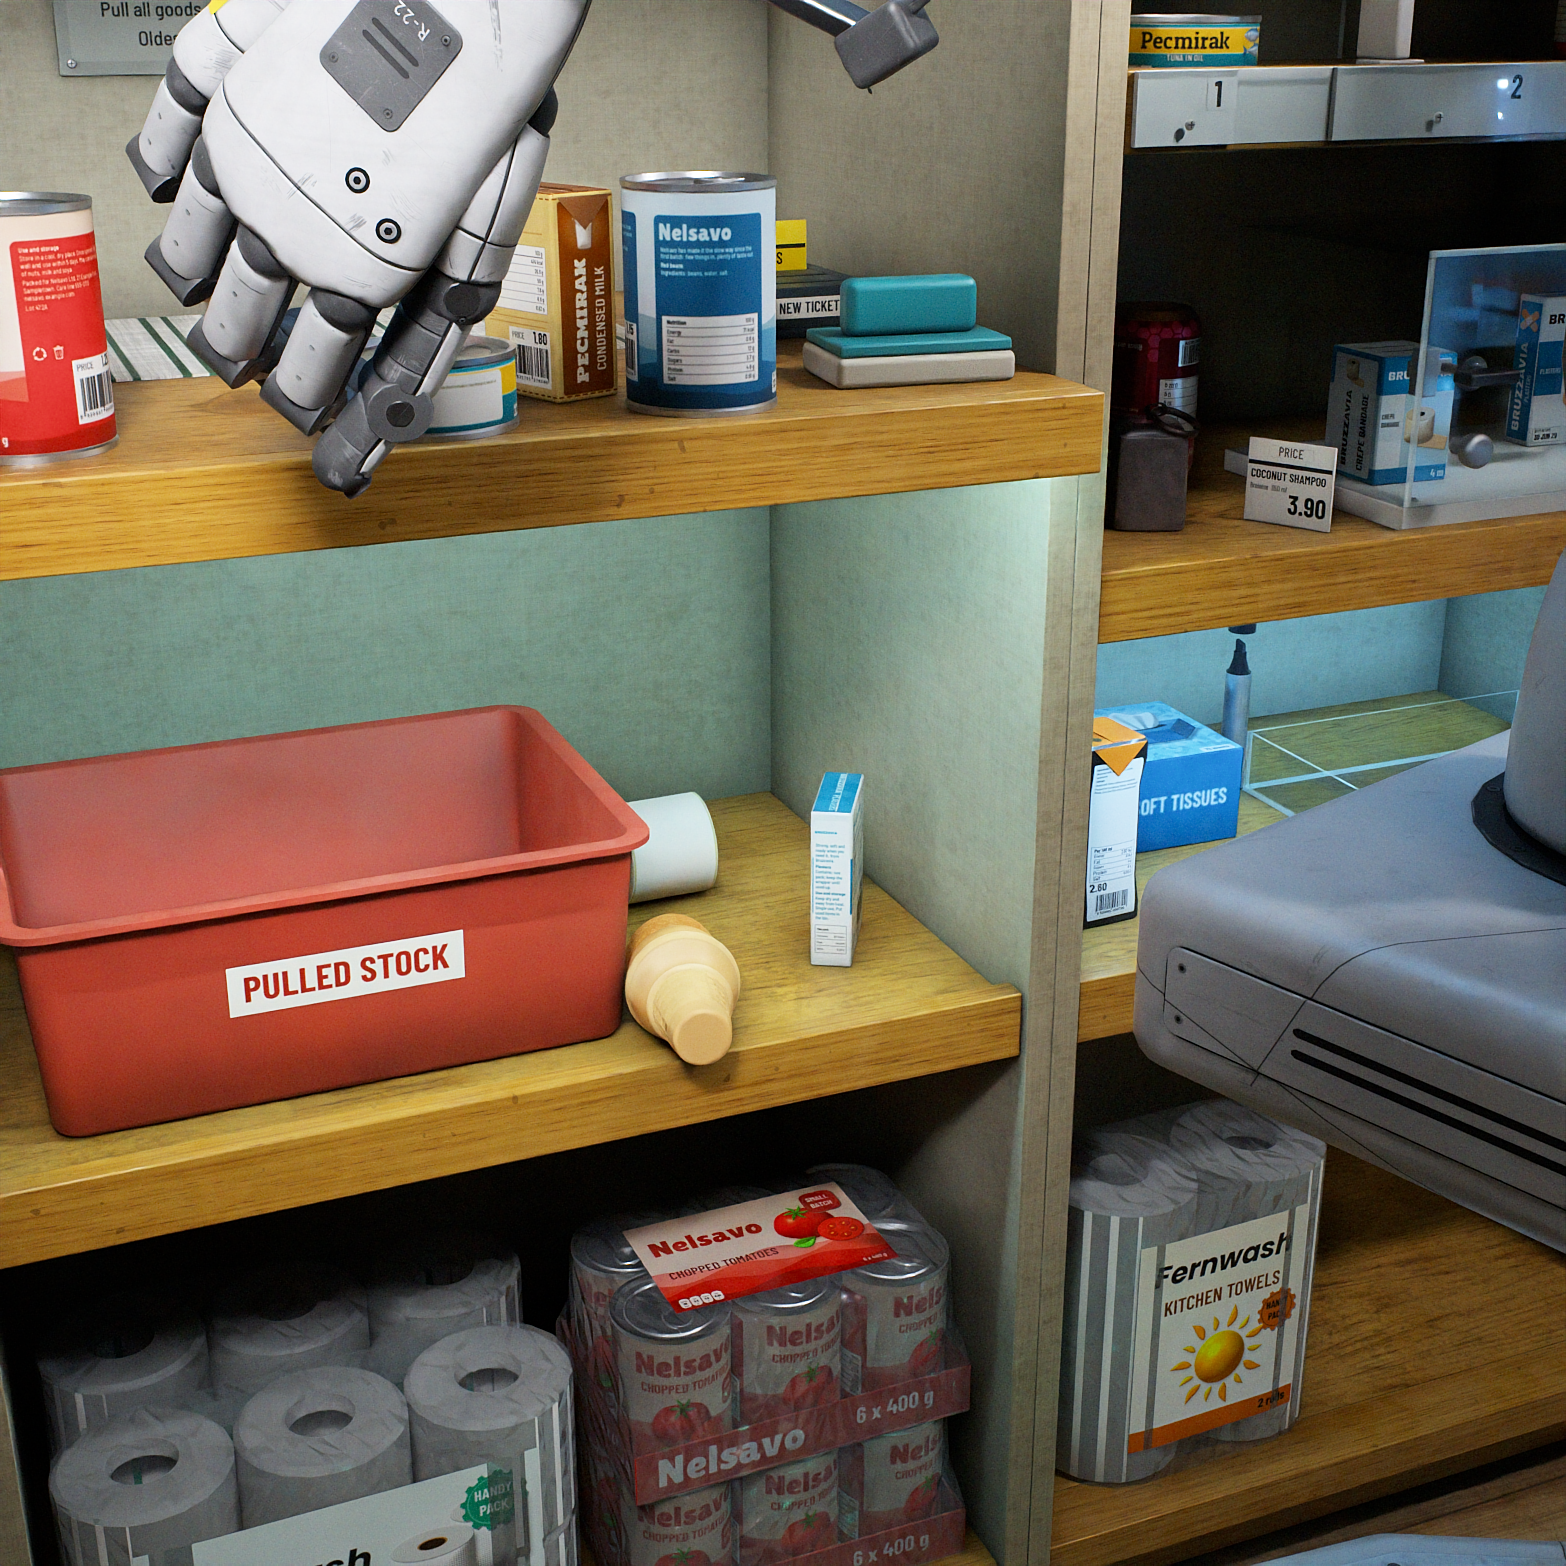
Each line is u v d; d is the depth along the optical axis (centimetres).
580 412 104.6
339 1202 160.5
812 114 139.0
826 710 150.9
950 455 107.3
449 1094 116.4
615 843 119.3
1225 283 164.6
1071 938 127.5
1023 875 126.1
